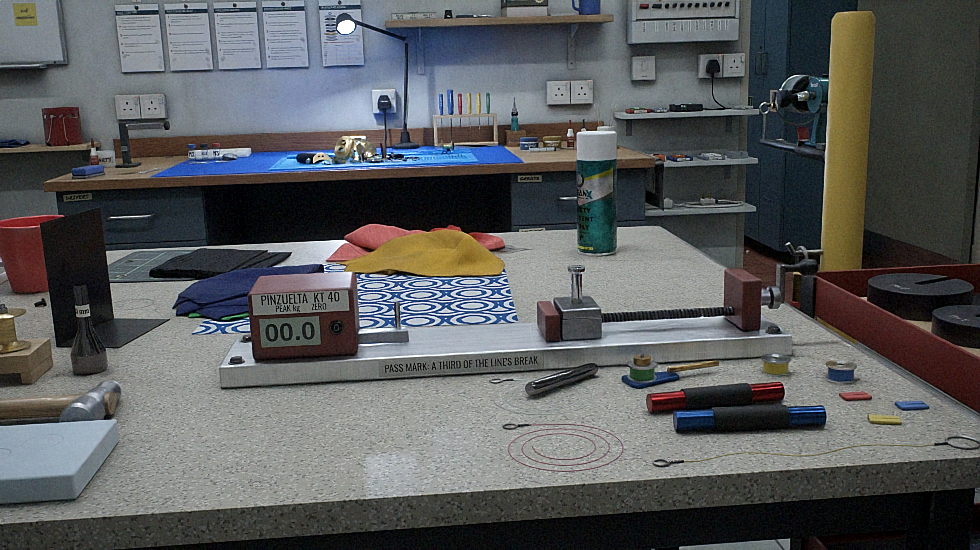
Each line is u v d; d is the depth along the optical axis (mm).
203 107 3485
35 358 952
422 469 714
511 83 3569
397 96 3541
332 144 3536
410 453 745
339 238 3610
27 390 923
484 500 678
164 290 1331
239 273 1302
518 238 1642
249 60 3453
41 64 3344
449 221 3635
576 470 703
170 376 952
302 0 3426
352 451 752
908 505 750
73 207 2814
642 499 689
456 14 3497
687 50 3604
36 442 737
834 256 1434
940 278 1115
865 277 1193
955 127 3998
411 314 1158
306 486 691
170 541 662
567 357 935
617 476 692
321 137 3527
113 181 2779
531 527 724
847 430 763
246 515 663
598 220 1461
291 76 3490
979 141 4015
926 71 4188
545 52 3556
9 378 962
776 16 4932
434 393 879
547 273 1364
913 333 942
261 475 713
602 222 1462
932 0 4114
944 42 4043
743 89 3660
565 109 3609
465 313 1155
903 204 4432
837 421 783
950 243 4078
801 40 4825
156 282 1384
